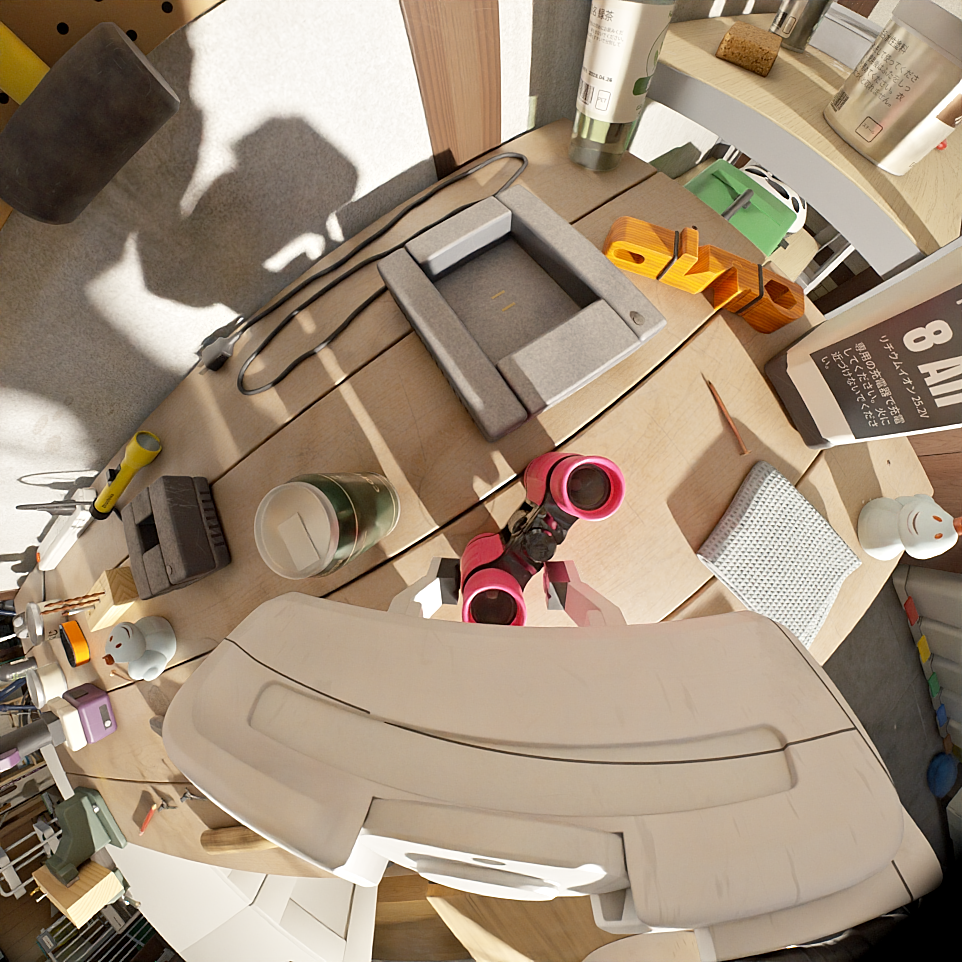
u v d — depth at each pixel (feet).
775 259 1.475
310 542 0.370
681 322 0.618
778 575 0.389
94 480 1.072
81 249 0.475
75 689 0.688
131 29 0.211
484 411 0.522
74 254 0.469
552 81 0.757
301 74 0.475
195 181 0.547
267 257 0.855
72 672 0.828
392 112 0.665
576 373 0.498
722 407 0.538
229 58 0.373
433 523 0.653
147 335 0.784
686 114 0.593
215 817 0.509
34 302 0.462
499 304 0.673
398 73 0.572
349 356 0.821
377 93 0.598
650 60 0.418
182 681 0.687
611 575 0.531
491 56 0.602
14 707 1.773
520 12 0.506
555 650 0.225
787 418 0.488
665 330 0.625
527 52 0.630
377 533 0.500
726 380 0.557
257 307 0.993
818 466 0.435
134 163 0.427
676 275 0.607
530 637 0.247
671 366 0.603
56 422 0.734
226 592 0.731
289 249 0.879
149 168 0.456
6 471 0.667
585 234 0.742
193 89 0.385
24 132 0.171
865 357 0.267
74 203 0.296
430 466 0.689
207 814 0.516
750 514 0.442
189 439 0.908
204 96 0.409
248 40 0.361
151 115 0.279
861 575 0.321
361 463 0.732
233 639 0.251
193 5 0.234
